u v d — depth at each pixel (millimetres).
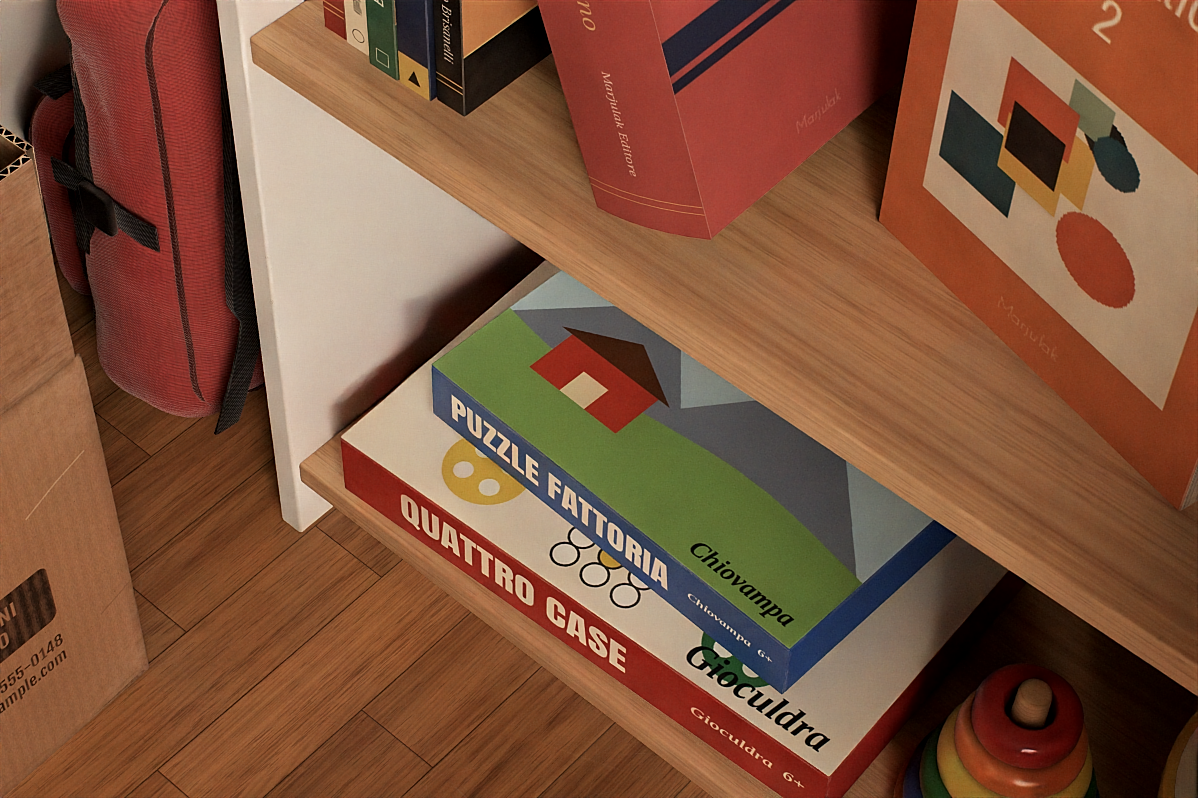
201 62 1303
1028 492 997
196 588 1459
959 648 1337
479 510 1350
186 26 1281
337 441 1448
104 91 1314
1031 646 1366
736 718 1272
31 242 1108
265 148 1230
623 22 996
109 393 1558
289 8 1181
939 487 997
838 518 1293
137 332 1447
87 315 1602
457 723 1402
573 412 1336
